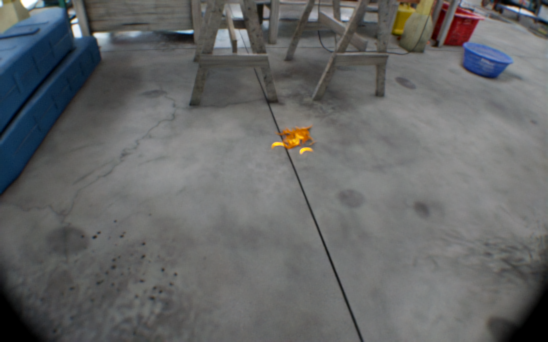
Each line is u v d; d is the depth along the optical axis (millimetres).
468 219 884
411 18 2183
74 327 544
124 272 669
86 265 668
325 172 1024
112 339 540
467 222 874
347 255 762
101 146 1043
